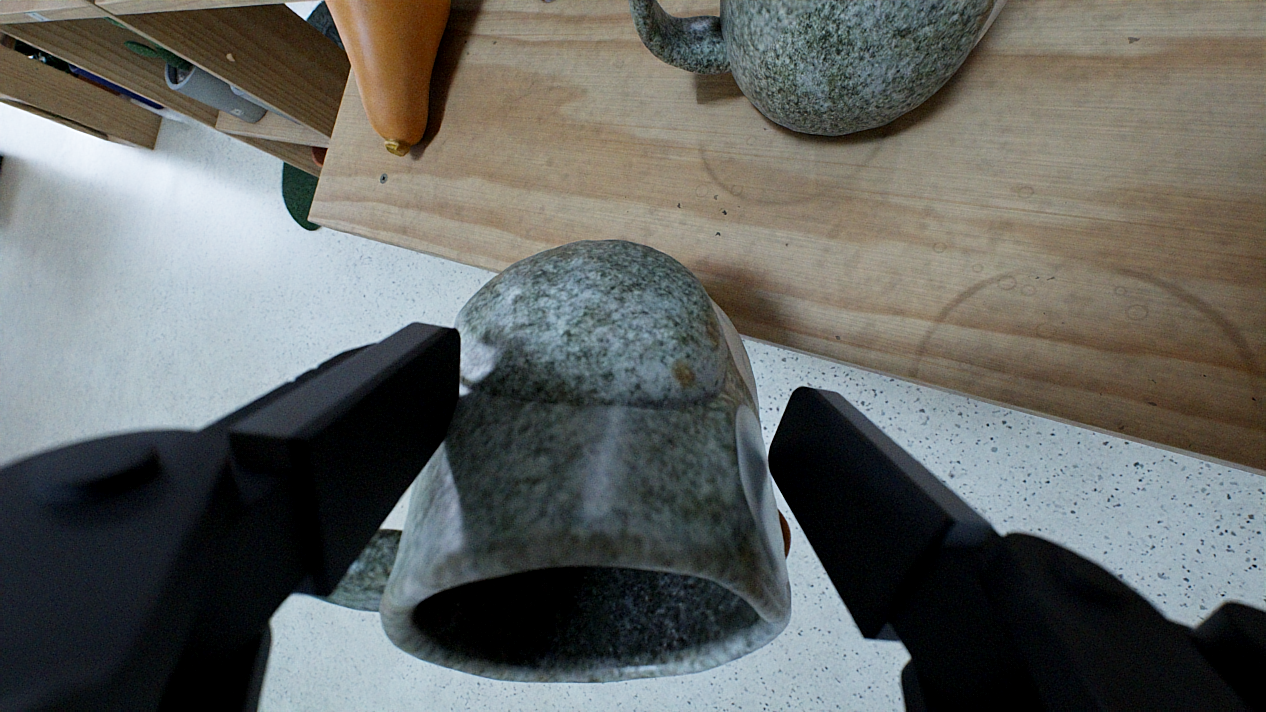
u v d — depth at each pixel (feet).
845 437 0.199
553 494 0.180
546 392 0.216
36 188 7.968
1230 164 0.396
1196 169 0.404
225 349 5.190
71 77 5.518
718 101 0.588
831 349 0.507
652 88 0.628
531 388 0.218
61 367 6.868
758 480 0.227
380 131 0.735
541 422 0.208
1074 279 0.430
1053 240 0.439
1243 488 1.989
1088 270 0.426
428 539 0.188
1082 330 0.424
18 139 8.569
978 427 2.380
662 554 0.168
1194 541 2.033
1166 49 0.420
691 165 0.594
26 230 7.966
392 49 0.686
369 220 0.833
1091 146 0.434
